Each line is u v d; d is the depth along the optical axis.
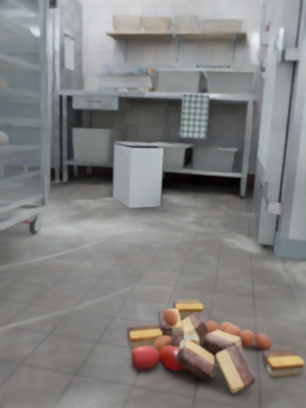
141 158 2.778
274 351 1.045
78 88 4.138
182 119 3.311
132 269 1.676
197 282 1.570
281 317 1.311
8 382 0.930
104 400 0.884
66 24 3.743
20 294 1.393
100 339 1.130
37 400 0.875
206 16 3.855
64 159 3.733
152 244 2.033
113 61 4.145
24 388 0.912
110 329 1.186
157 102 4.119
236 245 2.081
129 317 1.264
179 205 3.035
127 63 4.116
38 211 2.041
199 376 0.948
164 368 1.010
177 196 3.407
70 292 1.427
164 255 1.872
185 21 3.644
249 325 1.248
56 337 1.130
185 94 3.267
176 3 3.896
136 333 1.107
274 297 1.463
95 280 1.544
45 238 2.052
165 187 3.855
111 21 4.074
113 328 1.193
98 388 0.923
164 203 3.085
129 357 1.050
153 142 4.207
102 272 1.628
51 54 3.624
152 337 1.102
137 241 2.072
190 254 1.904
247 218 2.707
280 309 1.368
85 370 0.987
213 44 3.888
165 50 4.003
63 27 3.689
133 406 0.870
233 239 2.189
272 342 1.155
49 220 2.416
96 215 2.597
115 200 3.115
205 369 0.941
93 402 0.877
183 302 1.311
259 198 2.238
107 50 4.139
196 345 0.996
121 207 2.872
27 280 1.515
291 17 1.821
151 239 2.119
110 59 4.149
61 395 0.894
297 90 1.774
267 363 1.014
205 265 1.764
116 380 0.954
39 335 1.136
